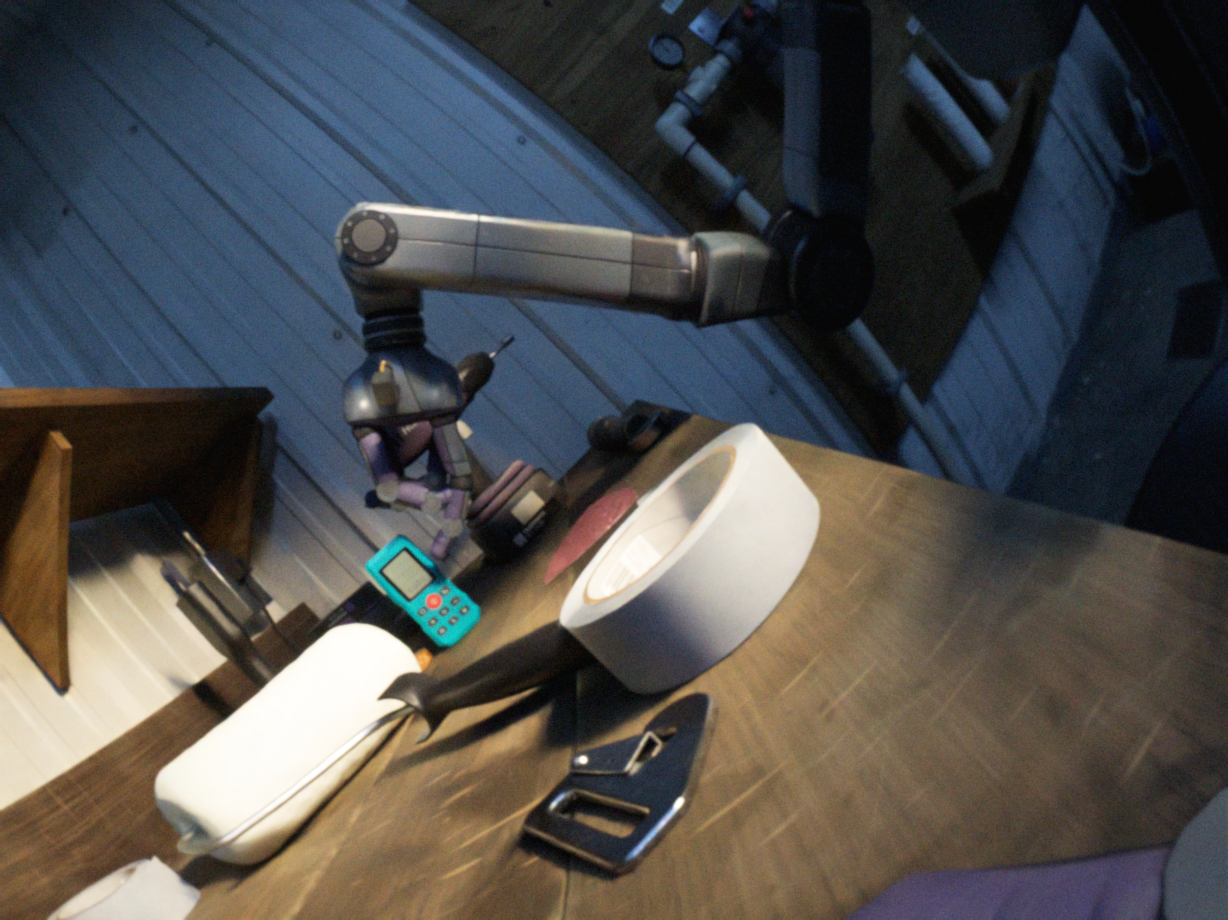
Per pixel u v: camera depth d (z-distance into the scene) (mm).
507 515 813
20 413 615
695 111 954
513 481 834
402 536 668
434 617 639
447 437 637
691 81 964
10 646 673
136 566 986
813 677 136
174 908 318
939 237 876
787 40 494
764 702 148
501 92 1167
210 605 702
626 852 128
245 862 346
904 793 64
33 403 629
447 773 315
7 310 1287
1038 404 769
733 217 1019
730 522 201
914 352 891
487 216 590
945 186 870
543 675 297
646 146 1069
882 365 838
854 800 78
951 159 863
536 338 1147
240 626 701
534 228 579
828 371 951
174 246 1349
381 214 601
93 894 353
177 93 1372
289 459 1255
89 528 983
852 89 444
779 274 524
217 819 340
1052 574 63
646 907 102
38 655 665
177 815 362
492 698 320
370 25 1265
